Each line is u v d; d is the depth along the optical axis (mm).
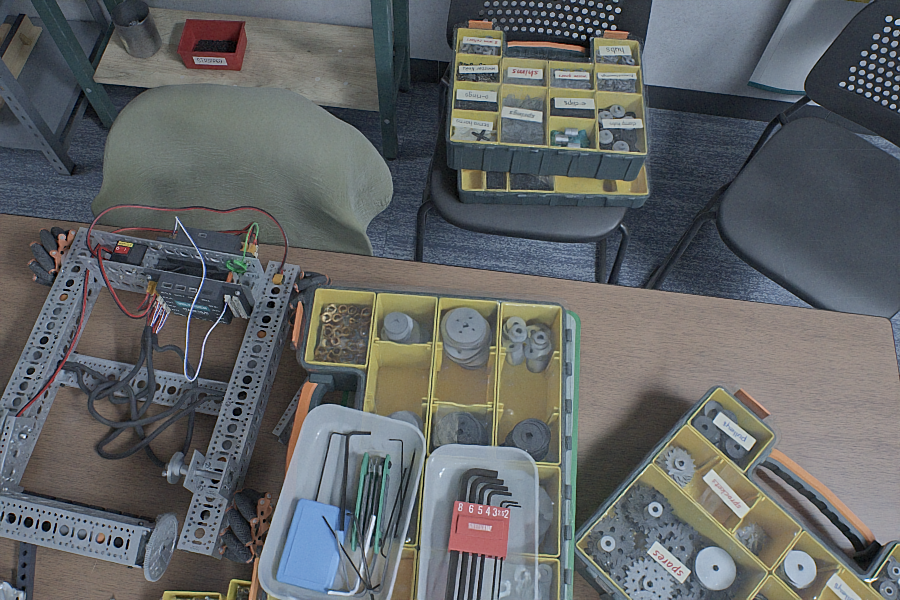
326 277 1111
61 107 2089
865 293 1533
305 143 1270
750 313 1188
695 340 1165
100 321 1153
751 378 1139
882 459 1087
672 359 1150
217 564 1000
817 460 1084
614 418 1106
